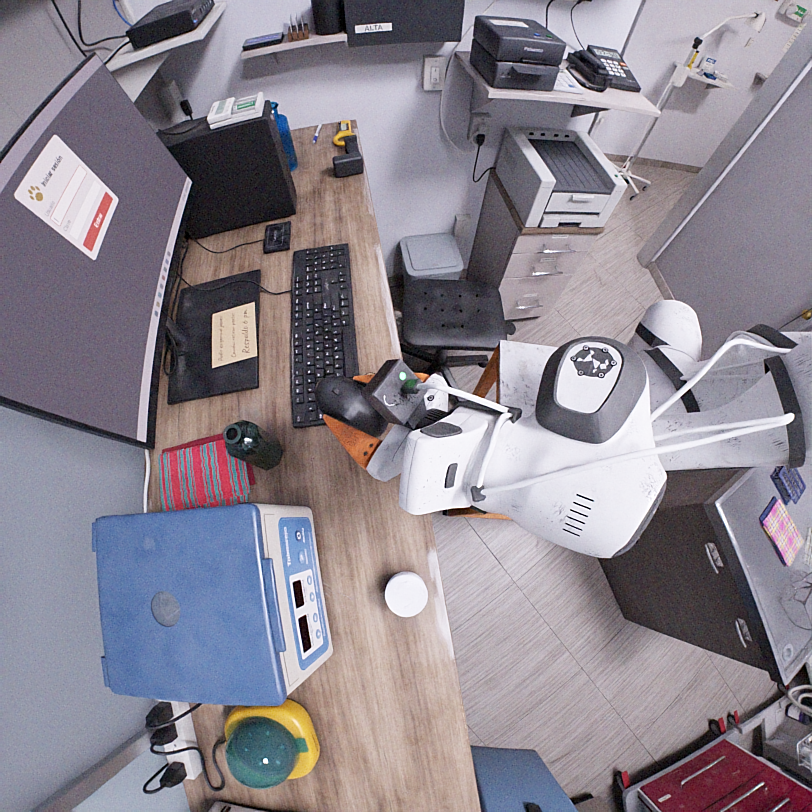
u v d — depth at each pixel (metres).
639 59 1.595
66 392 0.315
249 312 0.723
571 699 1.278
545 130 1.060
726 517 0.706
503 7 0.675
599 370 0.241
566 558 1.510
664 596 1.048
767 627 0.598
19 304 0.259
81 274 0.347
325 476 0.624
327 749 0.461
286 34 0.688
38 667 0.291
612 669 1.314
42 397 0.282
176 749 0.420
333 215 0.832
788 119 0.835
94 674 0.376
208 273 0.782
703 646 0.872
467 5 0.671
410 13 0.629
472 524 1.578
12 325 0.250
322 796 0.427
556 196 1.014
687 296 1.781
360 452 0.355
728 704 1.173
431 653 0.522
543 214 1.157
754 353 0.323
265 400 0.672
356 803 0.423
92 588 0.437
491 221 1.426
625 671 1.304
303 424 0.642
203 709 0.477
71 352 0.328
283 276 0.769
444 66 0.834
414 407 0.308
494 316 1.251
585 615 1.415
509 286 1.524
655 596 1.105
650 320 0.465
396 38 0.692
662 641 1.338
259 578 0.379
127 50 0.466
